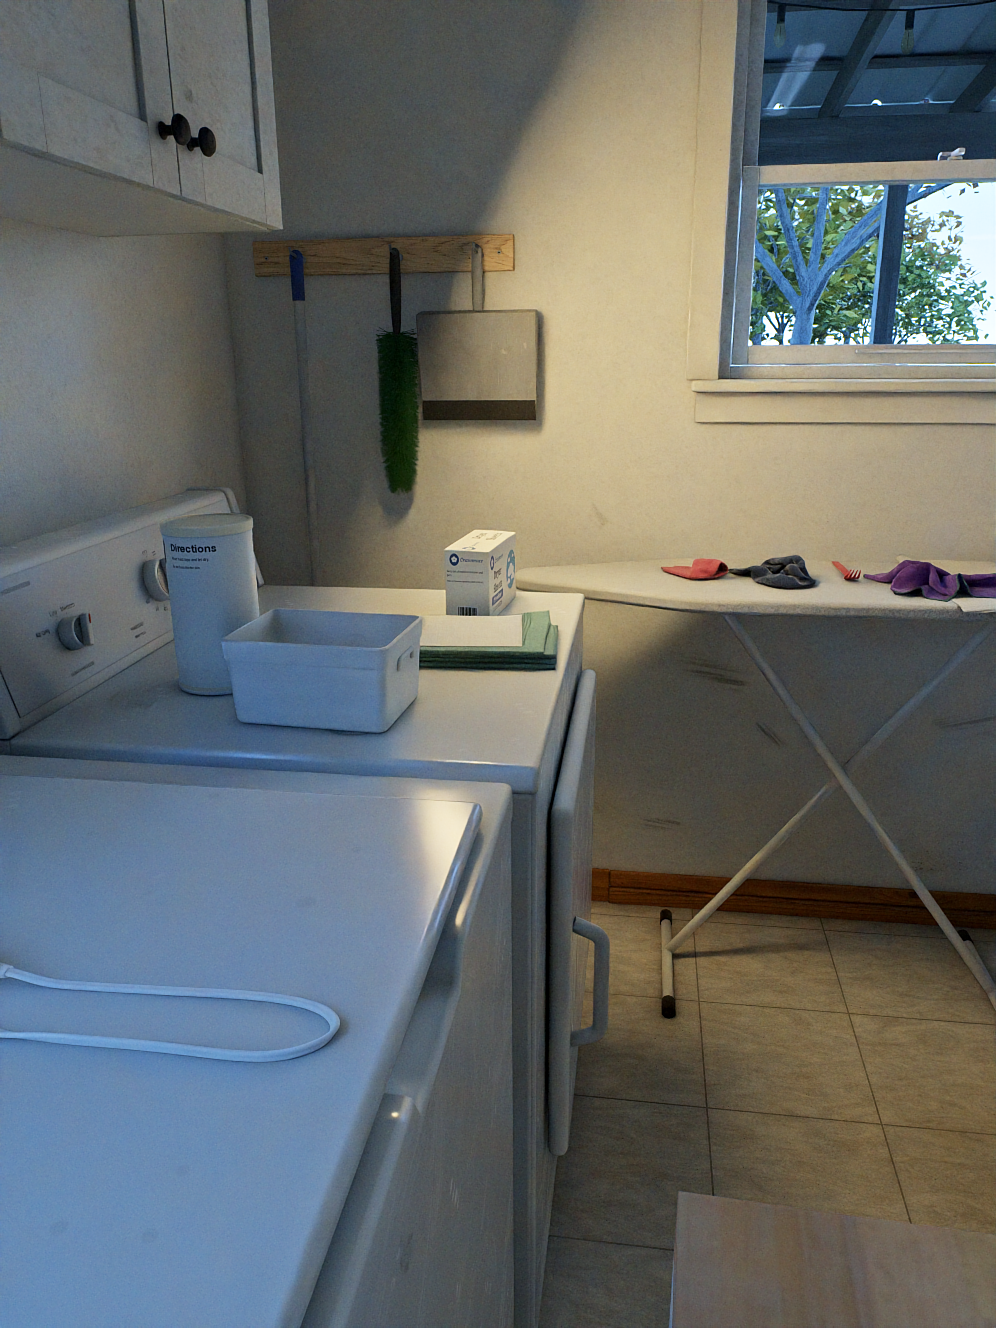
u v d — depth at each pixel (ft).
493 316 6.362
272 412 7.072
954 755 7.101
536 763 3.184
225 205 4.384
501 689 3.876
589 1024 6.434
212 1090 1.667
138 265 5.638
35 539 4.061
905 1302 1.302
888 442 6.513
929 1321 1.275
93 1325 1.258
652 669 7.242
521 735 3.409
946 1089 5.824
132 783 2.872
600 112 6.165
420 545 7.214
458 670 4.113
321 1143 1.553
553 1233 4.899
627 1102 5.758
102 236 5.200
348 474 7.130
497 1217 3.082
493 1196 2.964
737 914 7.675
